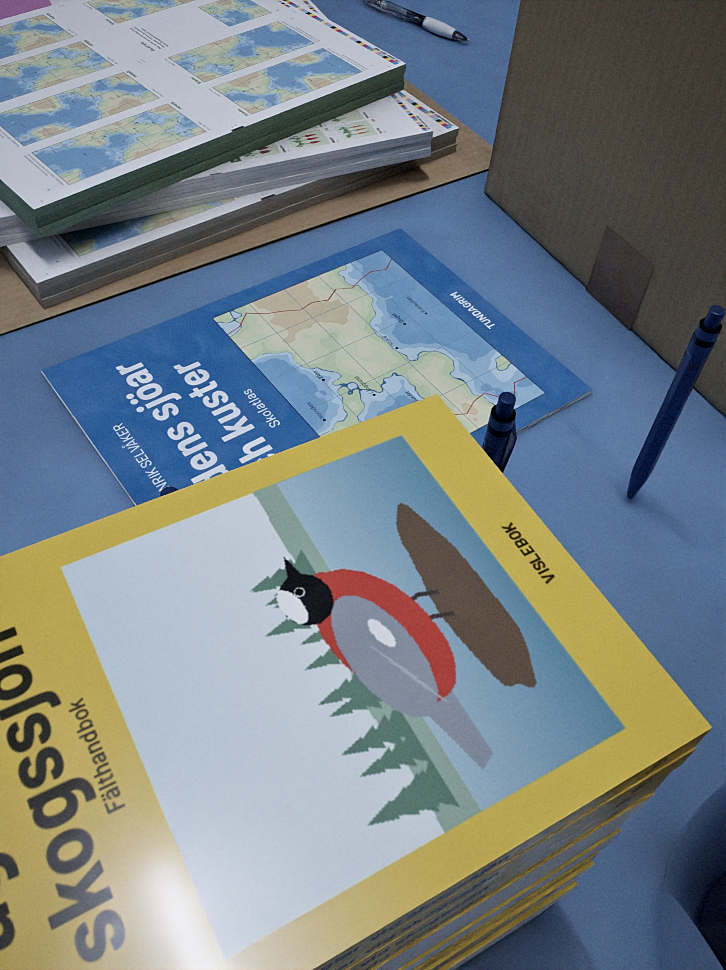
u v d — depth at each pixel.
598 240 0.604
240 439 0.519
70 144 0.591
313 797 0.207
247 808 0.204
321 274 0.619
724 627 0.464
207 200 0.629
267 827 0.202
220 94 0.644
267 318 0.587
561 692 0.227
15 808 0.201
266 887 0.194
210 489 0.261
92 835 0.198
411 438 0.279
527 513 0.263
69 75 0.648
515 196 0.666
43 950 0.183
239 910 0.190
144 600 0.237
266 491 0.262
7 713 0.215
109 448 0.509
